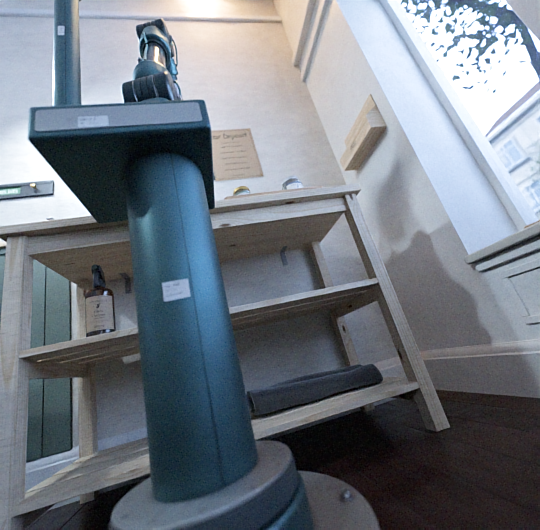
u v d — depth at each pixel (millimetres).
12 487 568
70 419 986
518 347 817
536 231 708
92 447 919
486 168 1072
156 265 463
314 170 1577
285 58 1899
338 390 847
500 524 375
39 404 988
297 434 1019
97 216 683
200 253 494
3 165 1310
